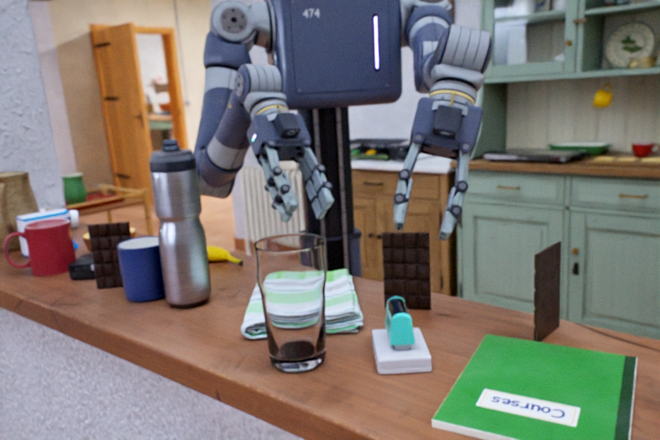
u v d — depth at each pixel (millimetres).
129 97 7030
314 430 655
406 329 716
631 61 2665
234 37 1284
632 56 2821
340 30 1315
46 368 1207
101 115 7630
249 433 820
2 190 1327
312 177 951
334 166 1590
